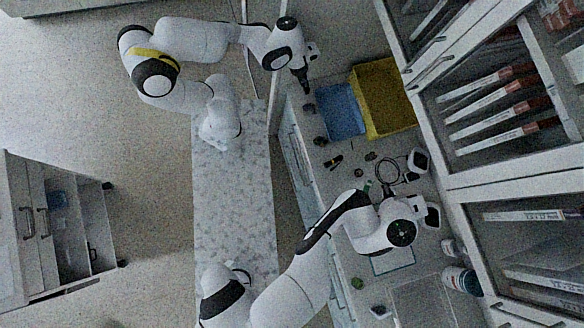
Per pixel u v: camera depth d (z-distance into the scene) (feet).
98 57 7.166
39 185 4.286
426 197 4.524
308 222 6.144
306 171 4.605
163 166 6.875
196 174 4.255
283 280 1.895
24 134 6.561
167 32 2.218
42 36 7.064
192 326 6.291
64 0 6.617
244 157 4.413
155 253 6.472
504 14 1.755
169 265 6.465
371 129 4.304
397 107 4.758
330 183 4.336
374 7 3.272
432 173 4.563
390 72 4.831
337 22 3.344
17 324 5.833
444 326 4.162
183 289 6.411
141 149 6.878
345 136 4.519
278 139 7.435
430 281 4.264
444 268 4.336
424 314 4.153
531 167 1.840
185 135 7.100
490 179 2.169
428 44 2.253
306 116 4.496
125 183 6.673
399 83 4.683
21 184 3.944
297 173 5.902
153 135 6.985
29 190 4.075
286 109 5.313
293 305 1.768
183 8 7.775
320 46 3.748
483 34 1.920
